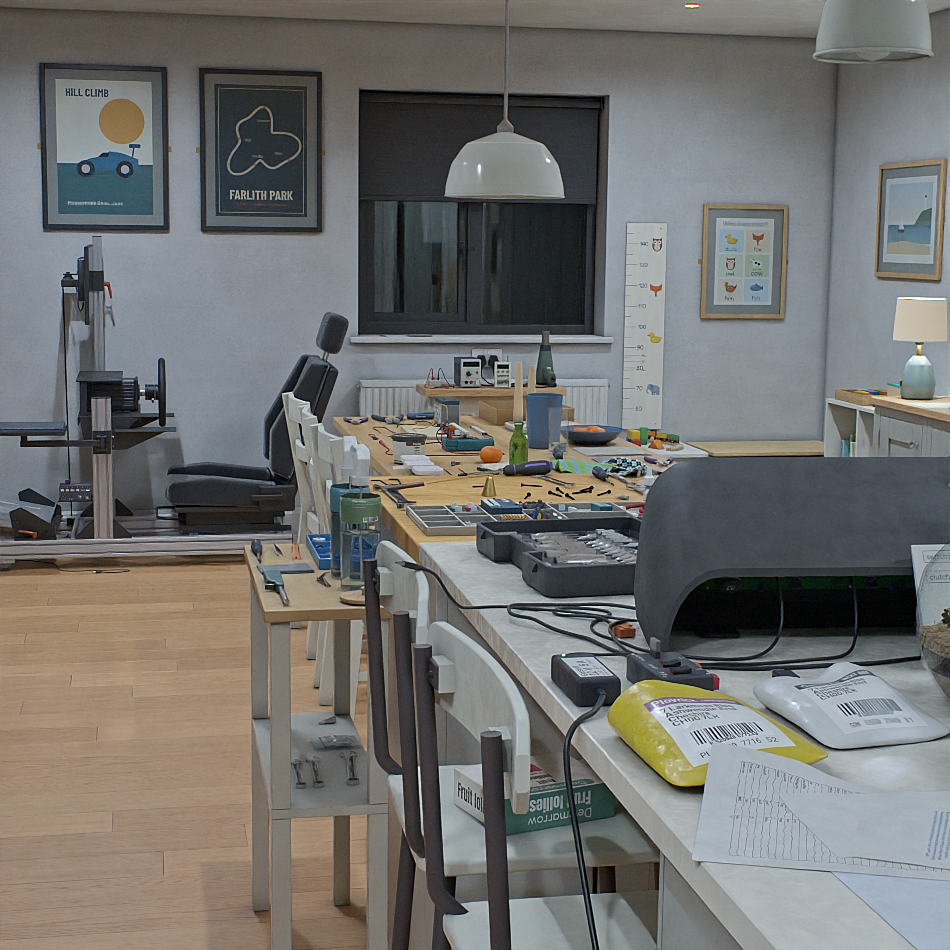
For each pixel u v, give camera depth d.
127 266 7.571
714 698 1.643
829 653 2.018
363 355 7.839
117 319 7.595
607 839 2.123
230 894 3.595
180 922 3.445
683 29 7.784
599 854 2.082
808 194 8.156
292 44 7.576
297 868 3.748
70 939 3.356
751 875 1.307
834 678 1.762
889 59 2.341
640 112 7.935
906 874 1.310
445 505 3.035
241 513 7.267
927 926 1.212
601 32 7.845
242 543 7.175
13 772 4.390
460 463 4.921
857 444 7.176
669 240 8.051
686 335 8.135
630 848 2.094
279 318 7.738
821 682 1.761
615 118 7.916
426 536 2.804
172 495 7.120
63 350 7.567
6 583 6.757
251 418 7.777
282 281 7.717
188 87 7.514
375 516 2.971
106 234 7.533
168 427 7.118
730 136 8.038
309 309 7.759
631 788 1.527
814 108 8.101
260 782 3.470
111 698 5.102
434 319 8.091
